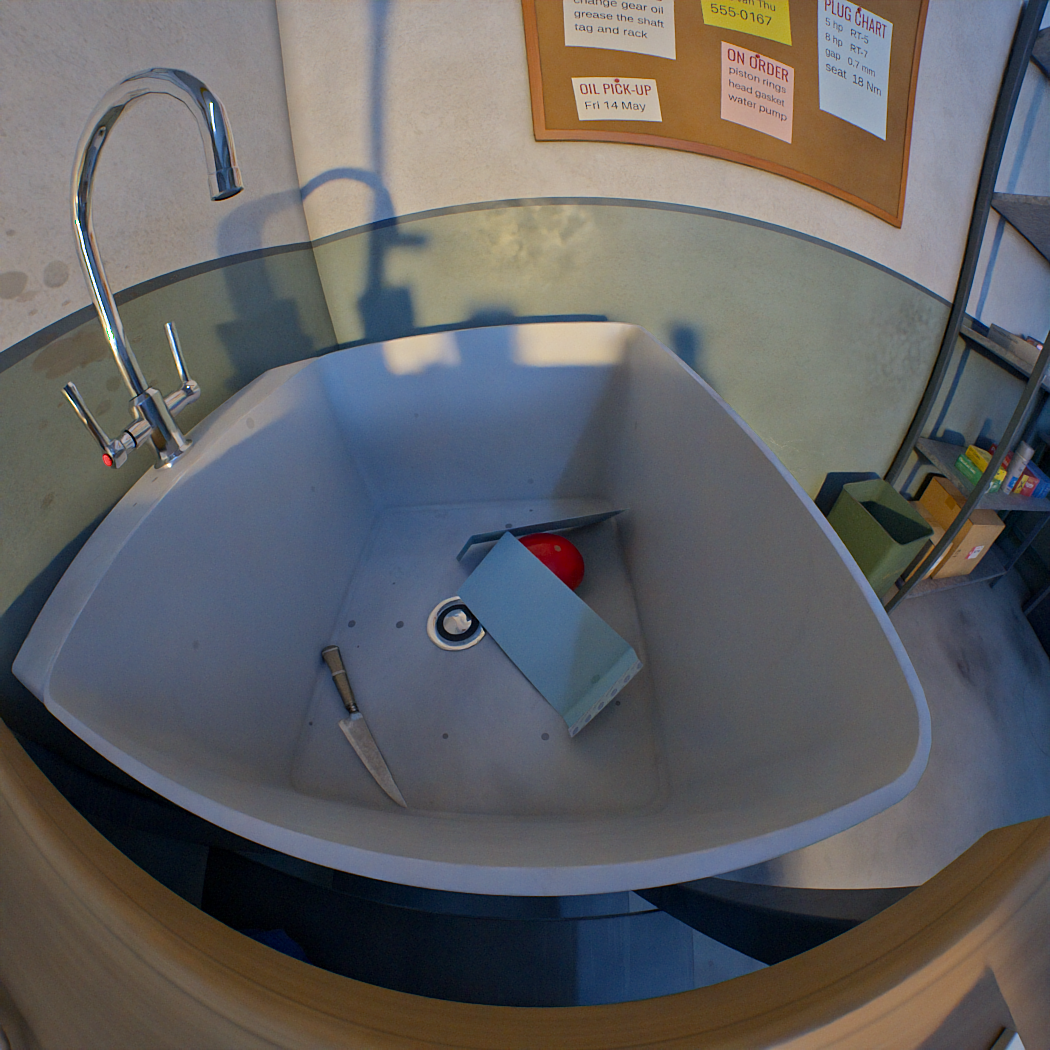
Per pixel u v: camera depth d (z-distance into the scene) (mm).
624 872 69
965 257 326
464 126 401
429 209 527
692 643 303
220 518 296
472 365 493
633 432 489
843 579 133
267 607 356
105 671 151
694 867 67
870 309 562
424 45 247
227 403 382
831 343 658
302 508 436
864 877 421
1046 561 673
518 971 195
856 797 71
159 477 255
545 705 400
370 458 597
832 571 141
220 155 99
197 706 236
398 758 360
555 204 524
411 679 432
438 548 593
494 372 500
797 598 168
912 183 268
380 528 640
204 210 261
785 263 546
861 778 90
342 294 640
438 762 357
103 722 130
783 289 591
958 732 572
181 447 276
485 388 517
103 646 154
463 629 478
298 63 218
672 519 358
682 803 266
